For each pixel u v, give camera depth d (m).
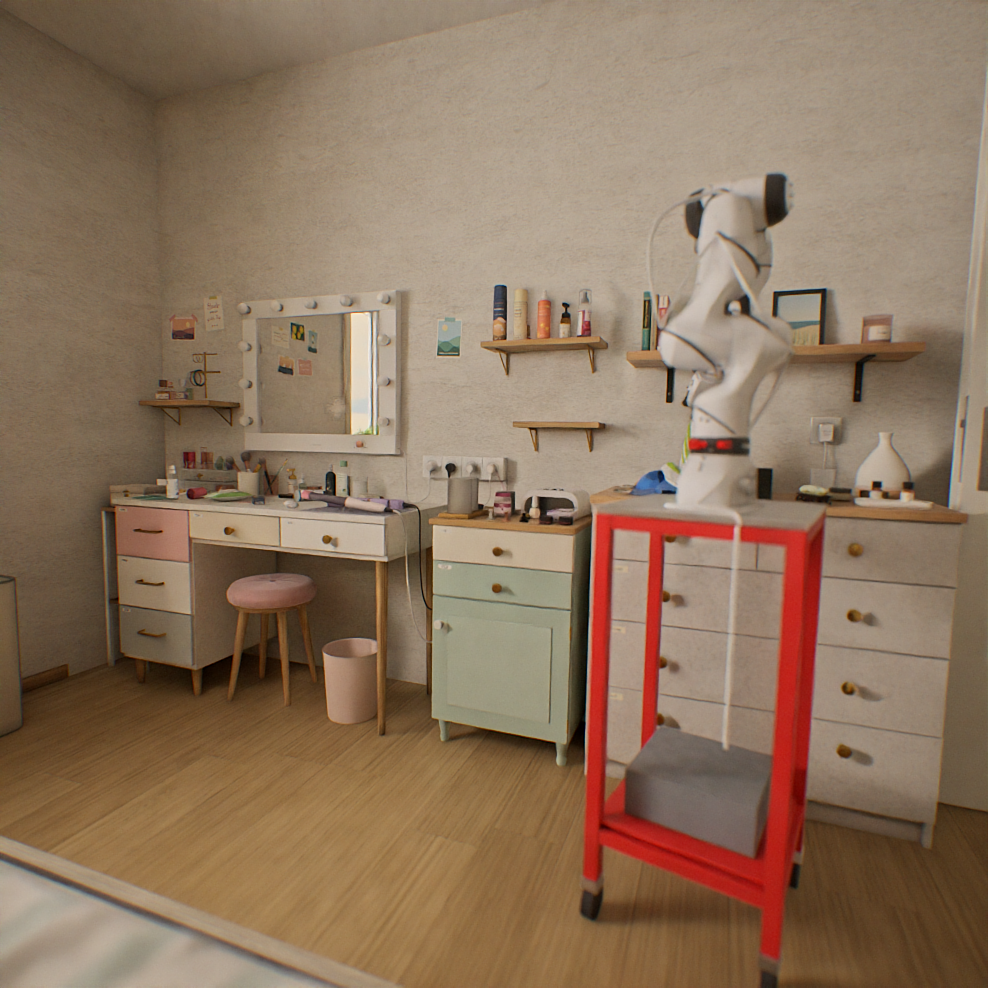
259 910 1.315
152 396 2.866
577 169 2.150
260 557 2.634
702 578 1.682
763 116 1.932
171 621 2.339
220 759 1.924
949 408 1.819
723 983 1.157
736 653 1.666
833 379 1.921
